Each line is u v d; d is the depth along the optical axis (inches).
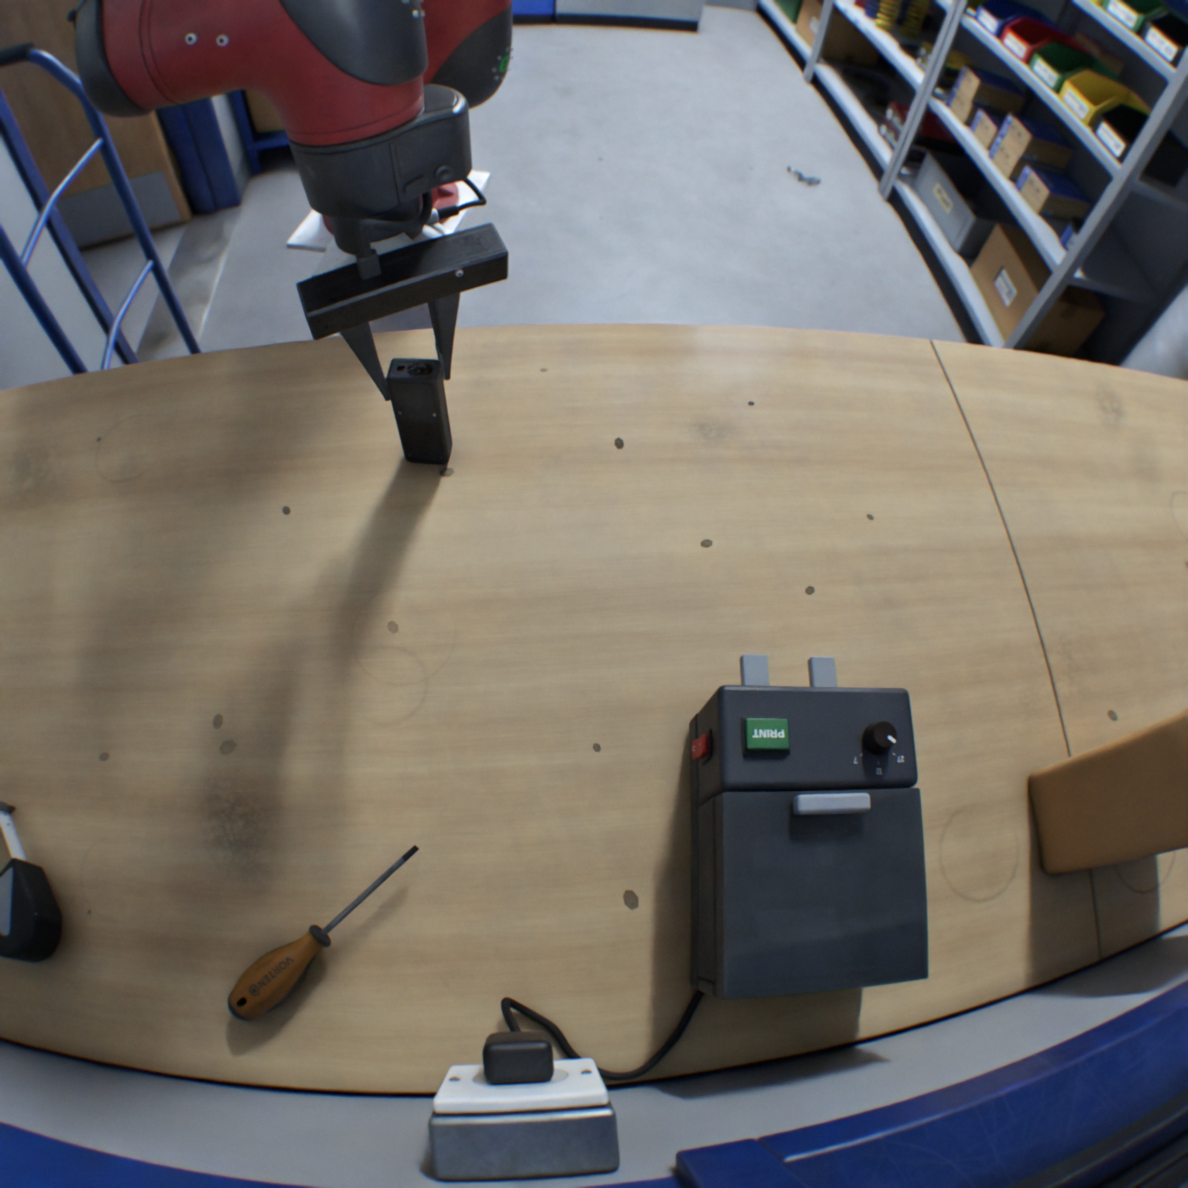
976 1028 16.14
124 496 23.83
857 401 27.15
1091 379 29.38
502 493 24.47
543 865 19.69
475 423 25.62
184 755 20.26
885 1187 9.20
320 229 37.36
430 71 23.61
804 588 23.60
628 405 26.28
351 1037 17.32
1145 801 15.42
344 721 21.05
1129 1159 8.87
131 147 68.10
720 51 109.16
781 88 103.89
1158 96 48.94
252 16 10.06
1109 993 14.79
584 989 18.30
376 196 14.50
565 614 22.81
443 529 23.81
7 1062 13.78
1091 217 51.36
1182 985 11.52
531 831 20.07
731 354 27.68
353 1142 12.74
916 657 22.79
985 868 19.92
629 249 80.71
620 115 94.95
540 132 91.61
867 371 27.89
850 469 25.72
